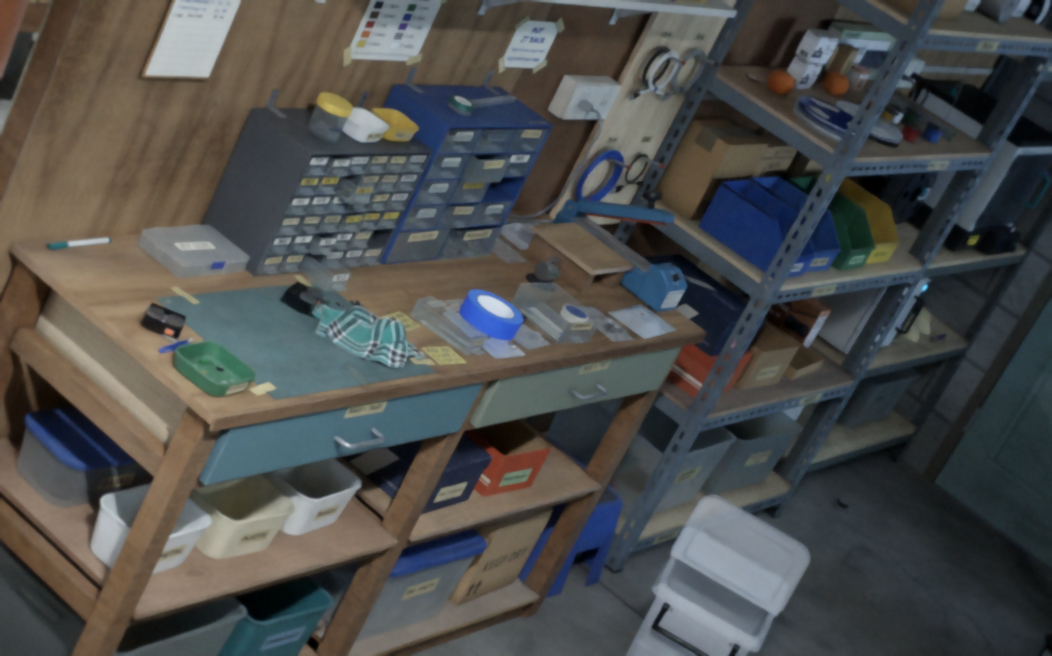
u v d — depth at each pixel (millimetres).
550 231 4422
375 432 3623
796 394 5388
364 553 3915
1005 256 6219
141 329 3353
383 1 3801
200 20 3426
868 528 6082
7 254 3438
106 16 3281
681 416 4995
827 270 5135
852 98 5252
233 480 3760
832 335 5849
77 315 3451
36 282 3435
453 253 4210
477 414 3933
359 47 3828
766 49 5113
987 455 6511
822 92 5162
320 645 4127
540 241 4411
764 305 4846
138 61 3398
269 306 3632
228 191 3730
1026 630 5956
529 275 4305
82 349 3451
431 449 3938
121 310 3380
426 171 3946
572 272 4373
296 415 3387
